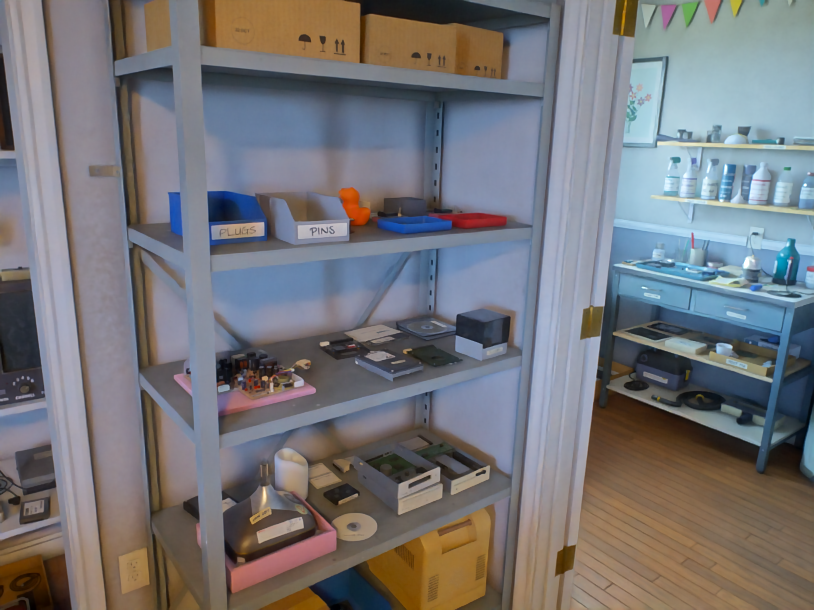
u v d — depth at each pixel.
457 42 1.486
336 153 1.773
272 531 1.435
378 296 1.943
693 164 3.469
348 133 1.783
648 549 2.447
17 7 1.252
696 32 3.479
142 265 1.519
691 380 3.772
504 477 1.870
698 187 3.585
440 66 1.374
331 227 1.299
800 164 3.159
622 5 1.538
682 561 2.383
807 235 3.176
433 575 1.794
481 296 1.893
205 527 1.239
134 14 1.390
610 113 1.632
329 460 1.935
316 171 1.748
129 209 1.446
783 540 2.531
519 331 1.789
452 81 1.368
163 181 1.506
